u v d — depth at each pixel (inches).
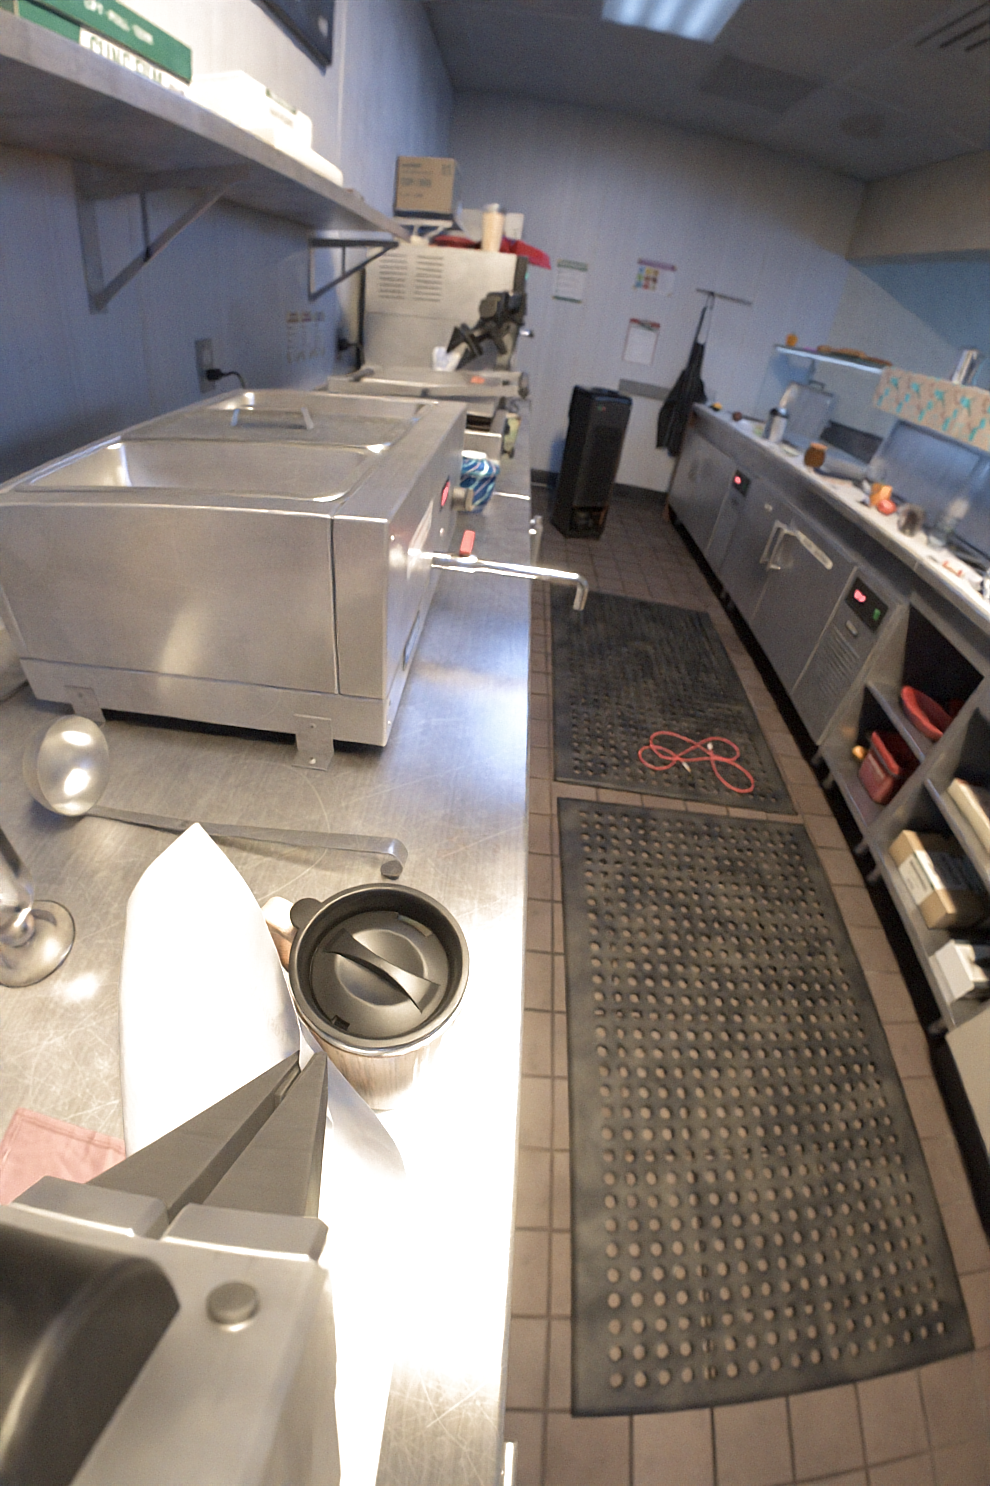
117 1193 2.86
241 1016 8.56
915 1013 50.84
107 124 16.50
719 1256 34.15
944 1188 37.35
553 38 70.48
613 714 83.53
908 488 86.11
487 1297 9.40
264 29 30.44
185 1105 8.61
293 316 54.74
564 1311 31.54
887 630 62.13
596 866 62.05
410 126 76.44
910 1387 26.05
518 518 42.86
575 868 61.56
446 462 26.12
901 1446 23.08
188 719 21.50
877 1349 28.43
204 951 10.71
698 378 141.26
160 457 20.72
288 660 18.17
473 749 22.02
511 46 75.45
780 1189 37.88
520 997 14.77
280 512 14.74
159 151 21.37
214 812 18.23
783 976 53.28
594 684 88.91
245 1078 7.94
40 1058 11.55
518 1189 37.90
